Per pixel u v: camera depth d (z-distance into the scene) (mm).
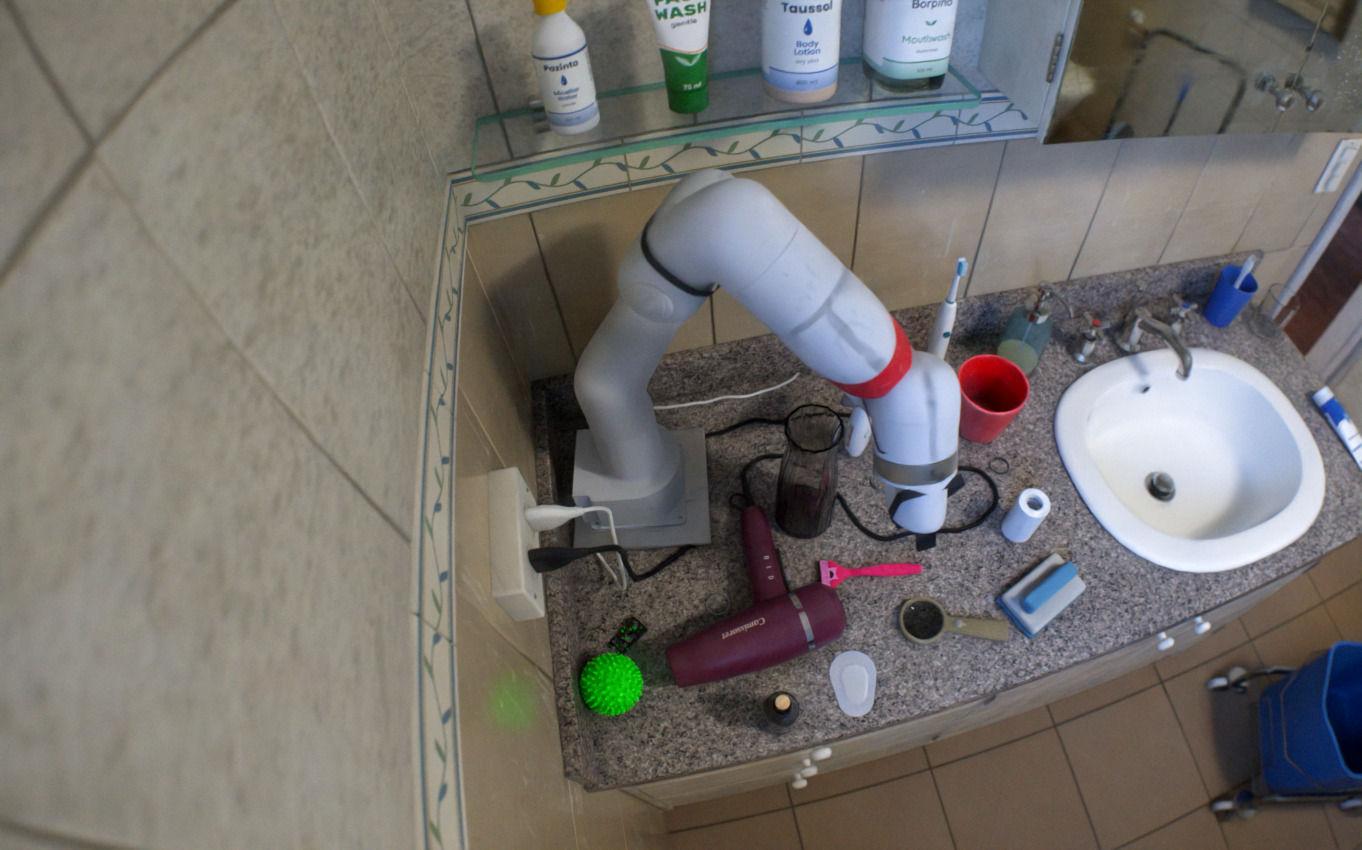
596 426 755
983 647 762
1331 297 2168
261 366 273
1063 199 874
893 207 839
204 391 227
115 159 183
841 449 955
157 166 208
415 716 347
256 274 279
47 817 107
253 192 282
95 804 125
